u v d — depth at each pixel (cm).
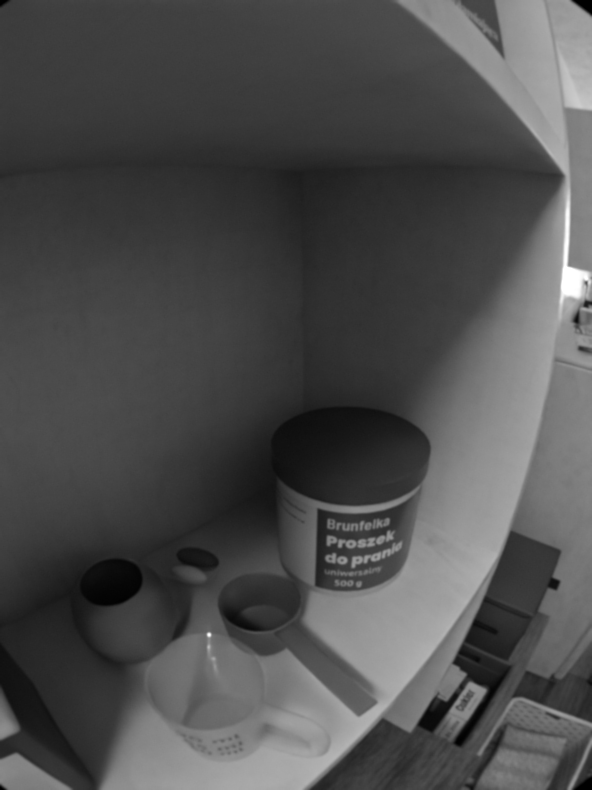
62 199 20.6
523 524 115.1
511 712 99.2
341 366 37.5
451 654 37.6
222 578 30.4
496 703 81.3
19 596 24.0
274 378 38.3
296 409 41.8
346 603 27.9
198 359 31.6
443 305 29.0
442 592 28.0
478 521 31.8
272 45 7.4
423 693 42.6
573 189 116.9
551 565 91.5
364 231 31.6
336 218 32.9
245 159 25.7
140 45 6.5
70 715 17.6
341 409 33.2
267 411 38.8
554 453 103.0
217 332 32.3
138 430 29.3
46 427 23.9
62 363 23.7
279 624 26.1
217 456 35.7
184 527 34.9
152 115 12.6
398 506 25.6
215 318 31.8
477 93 9.5
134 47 6.5
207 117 13.9
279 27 6.4
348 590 27.8
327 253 34.8
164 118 13.3
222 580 30.2
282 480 26.9
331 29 6.4
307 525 26.6
